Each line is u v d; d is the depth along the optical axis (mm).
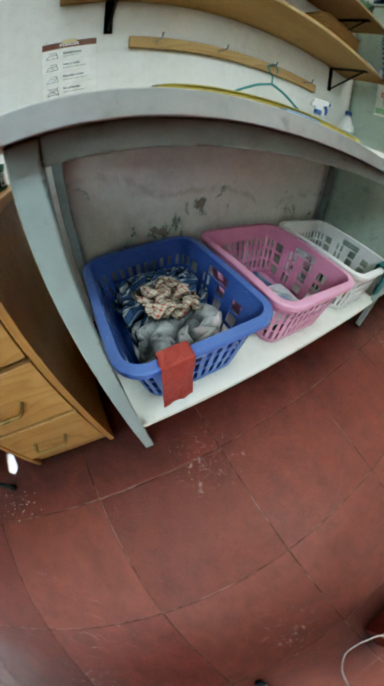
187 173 675
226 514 566
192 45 294
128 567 423
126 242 765
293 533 507
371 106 511
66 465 628
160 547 483
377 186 767
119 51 257
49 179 471
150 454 692
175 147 584
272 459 689
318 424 770
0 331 260
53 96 290
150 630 260
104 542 471
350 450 688
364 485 586
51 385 397
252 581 402
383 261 801
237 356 733
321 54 326
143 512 558
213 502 593
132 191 638
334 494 583
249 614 312
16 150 95
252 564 445
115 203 640
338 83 491
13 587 247
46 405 424
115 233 718
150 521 540
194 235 888
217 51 327
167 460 683
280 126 149
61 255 181
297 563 430
